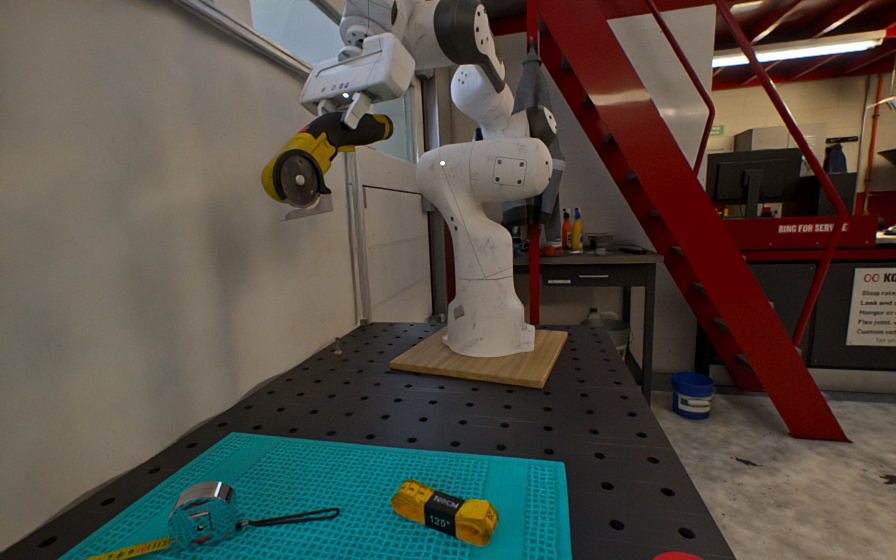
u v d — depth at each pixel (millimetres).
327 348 870
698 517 354
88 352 425
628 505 372
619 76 1833
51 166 394
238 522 363
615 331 2214
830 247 1760
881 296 2237
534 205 1952
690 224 1869
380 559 321
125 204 459
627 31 2464
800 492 1566
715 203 2622
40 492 381
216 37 602
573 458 446
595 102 1873
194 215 552
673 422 2114
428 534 344
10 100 365
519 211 1815
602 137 2410
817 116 3982
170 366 518
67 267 408
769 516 1453
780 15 2602
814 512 1463
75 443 415
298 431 530
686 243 1886
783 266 2326
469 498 386
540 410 557
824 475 1657
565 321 2850
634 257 2009
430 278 2074
